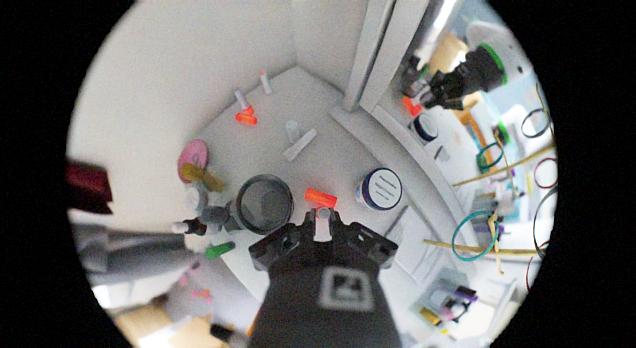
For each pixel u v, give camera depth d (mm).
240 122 266
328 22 162
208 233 175
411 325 143
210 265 829
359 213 220
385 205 170
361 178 224
